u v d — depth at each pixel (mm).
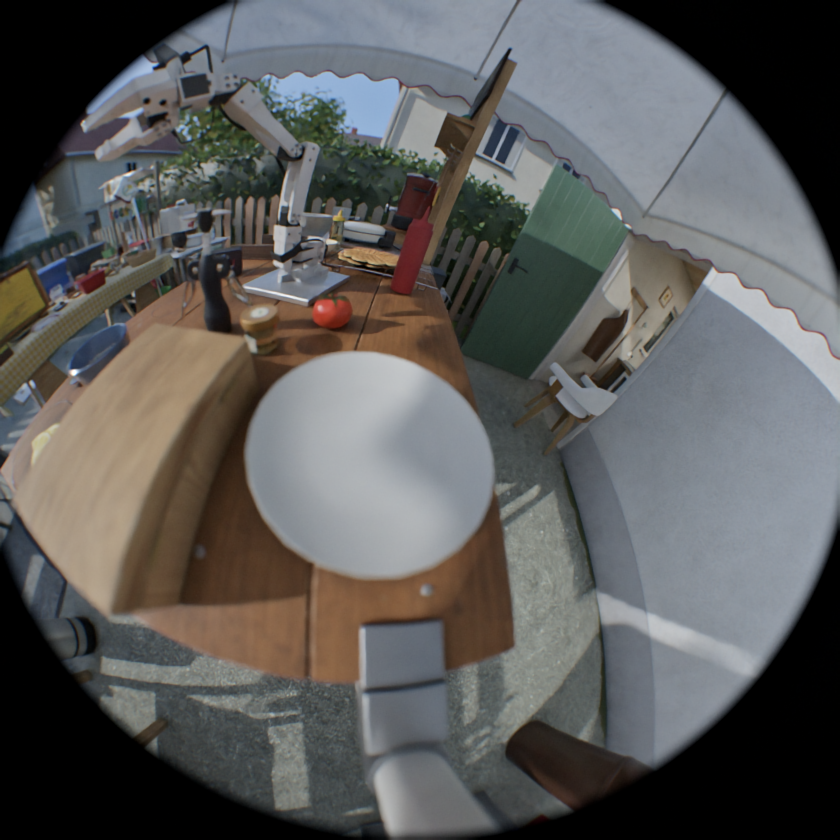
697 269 739
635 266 1158
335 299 254
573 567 918
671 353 725
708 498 367
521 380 2210
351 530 110
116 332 90
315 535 97
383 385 201
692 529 395
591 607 704
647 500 750
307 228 529
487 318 1800
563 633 588
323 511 112
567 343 1949
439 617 104
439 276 1109
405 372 213
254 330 177
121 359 70
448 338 364
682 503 514
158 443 64
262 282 302
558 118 306
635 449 939
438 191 560
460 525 127
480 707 293
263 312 185
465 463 167
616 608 582
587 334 1858
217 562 78
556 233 1128
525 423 1731
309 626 80
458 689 374
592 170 496
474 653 84
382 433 171
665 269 1046
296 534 92
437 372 288
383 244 770
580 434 1446
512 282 1519
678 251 539
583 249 1153
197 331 123
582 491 1283
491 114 270
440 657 77
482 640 93
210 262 135
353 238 713
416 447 172
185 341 112
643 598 464
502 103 330
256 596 77
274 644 58
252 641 53
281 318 266
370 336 296
